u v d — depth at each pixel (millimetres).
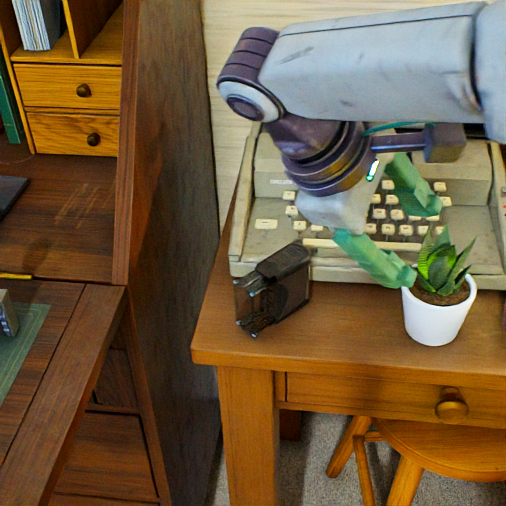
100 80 855
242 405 776
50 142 925
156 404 886
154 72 783
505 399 737
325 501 1370
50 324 697
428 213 609
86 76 854
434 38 330
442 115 366
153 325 847
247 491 888
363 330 710
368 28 364
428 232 665
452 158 480
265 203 831
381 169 527
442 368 669
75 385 637
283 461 1441
